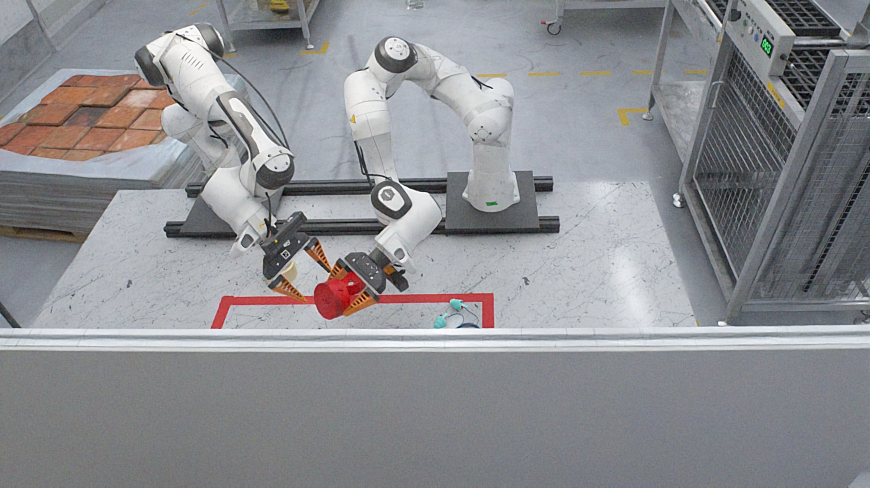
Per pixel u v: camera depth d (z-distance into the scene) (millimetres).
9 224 3261
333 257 1898
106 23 5477
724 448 878
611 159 3608
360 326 1692
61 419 881
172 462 960
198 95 1387
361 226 1939
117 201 2156
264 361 761
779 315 2702
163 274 1876
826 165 2114
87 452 949
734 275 2891
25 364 786
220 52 1525
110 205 2141
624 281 1771
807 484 953
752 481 948
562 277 1794
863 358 724
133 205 2135
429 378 775
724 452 887
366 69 1660
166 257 1931
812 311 2710
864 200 2268
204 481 1003
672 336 743
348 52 4790
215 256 1925
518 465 929
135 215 2094
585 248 1878
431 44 4826
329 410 836
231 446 916
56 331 784
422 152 3744
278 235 1345
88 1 5538
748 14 2354
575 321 1672
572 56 4577
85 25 5468
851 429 836
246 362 764
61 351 762
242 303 1774
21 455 967
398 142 3836
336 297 1437
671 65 4416
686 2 3096
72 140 3116
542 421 839
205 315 1746
